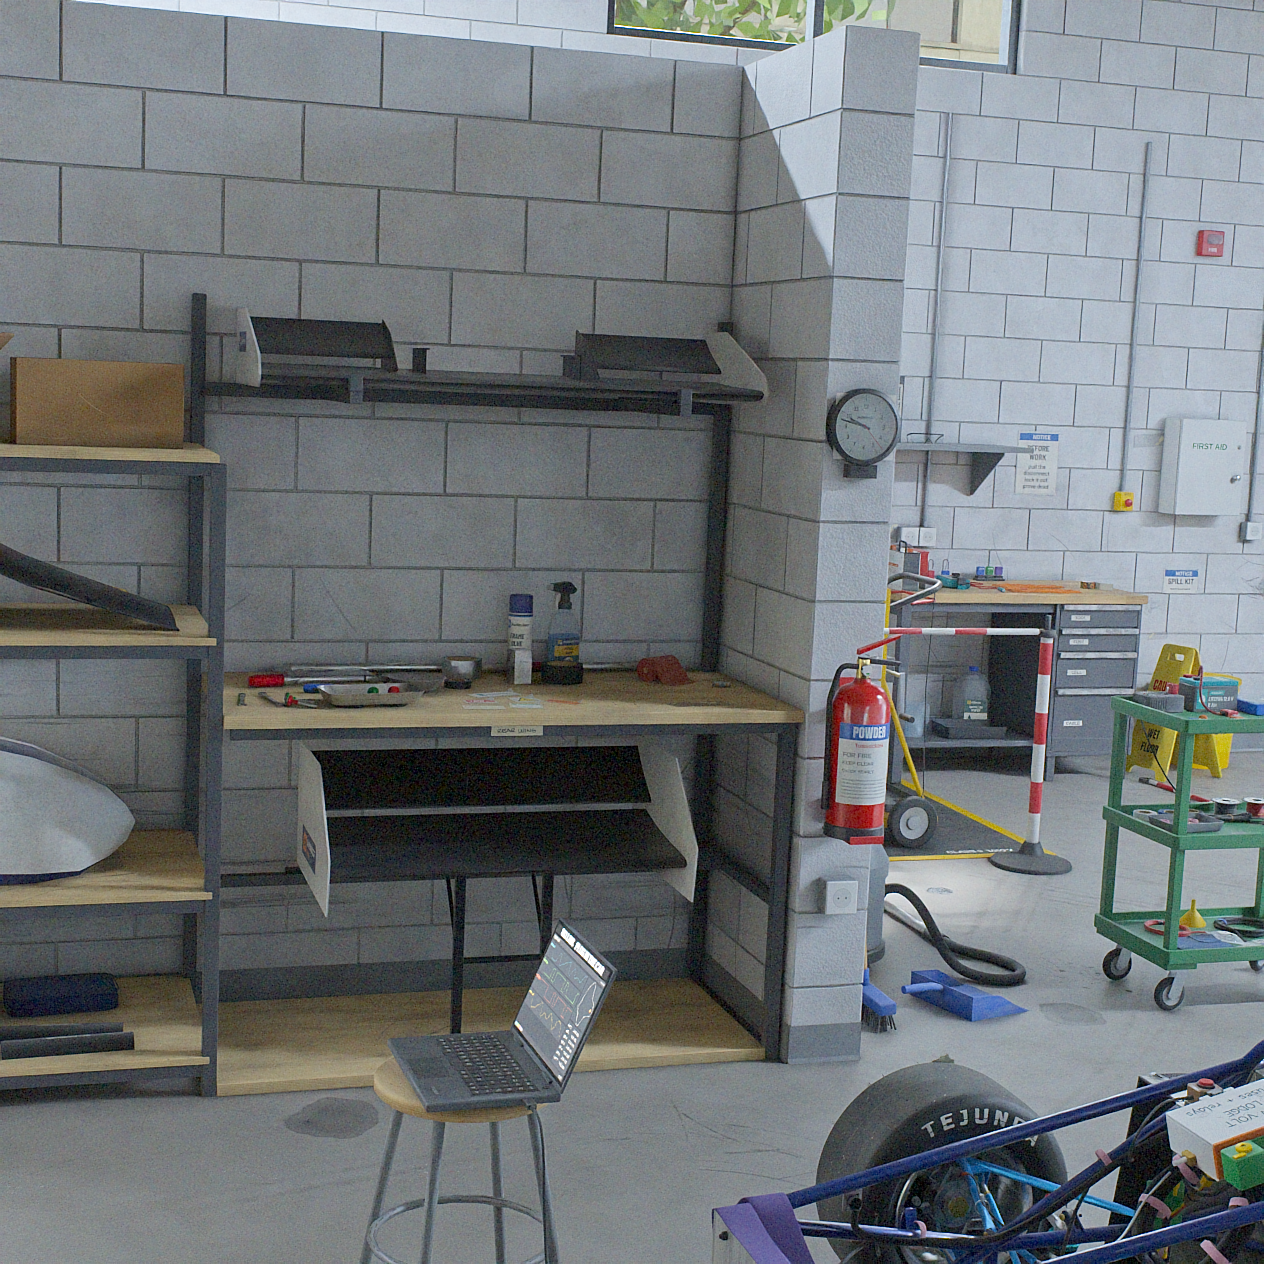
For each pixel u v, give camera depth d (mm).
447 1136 4398
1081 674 8719
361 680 4947
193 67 4872
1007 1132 3091
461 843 4858
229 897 5187
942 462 9043
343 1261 3762
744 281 5286
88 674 4998
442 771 5050
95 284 4873
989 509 9149
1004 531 9188
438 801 4974
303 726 4495
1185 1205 3216
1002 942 6153
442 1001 5244
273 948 5242
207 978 4530
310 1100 4577
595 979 3336
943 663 9187
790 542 4960
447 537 5229
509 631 5204
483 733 4651
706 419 5402
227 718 4441
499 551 5278
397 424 5147
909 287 8873
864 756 4723
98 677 5007
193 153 4900
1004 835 7633
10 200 4787
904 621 8433
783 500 5007
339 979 5307
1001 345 9051
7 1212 3913
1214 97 9204
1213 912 5933
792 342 4952
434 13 8073
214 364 4986
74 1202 3972
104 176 4845
